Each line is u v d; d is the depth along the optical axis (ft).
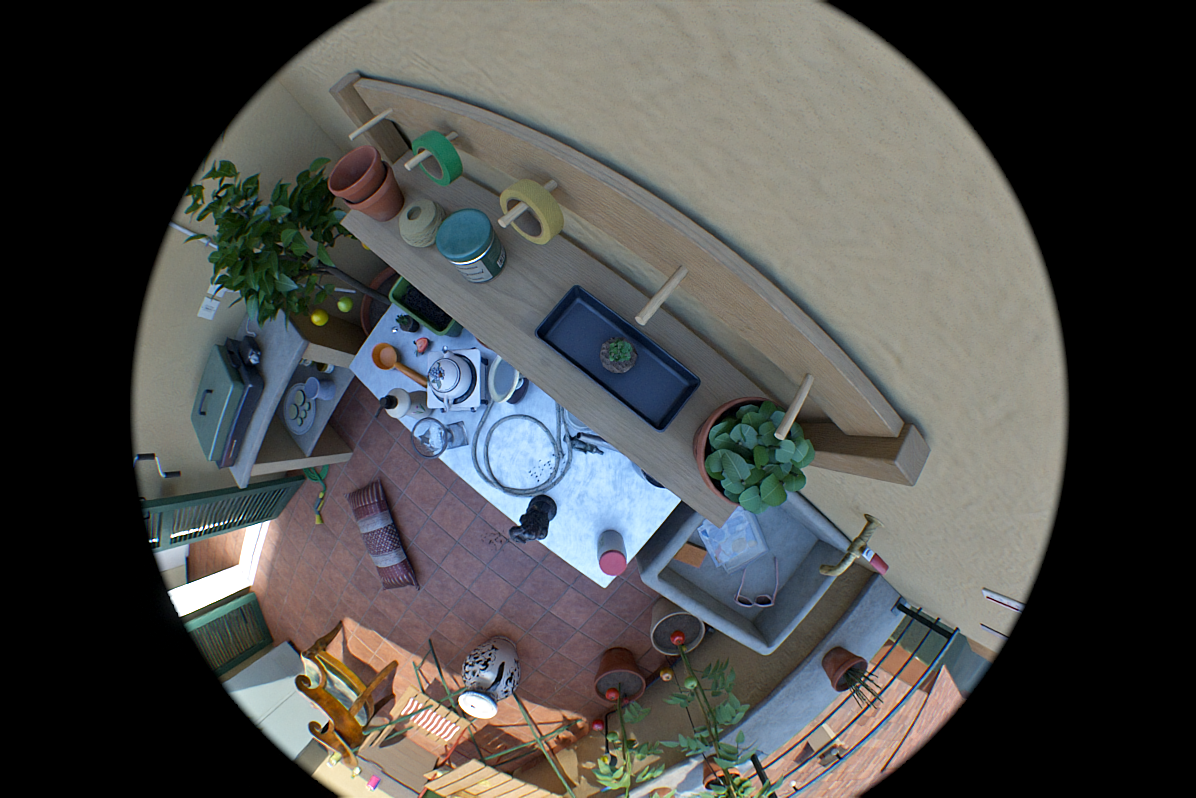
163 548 1.807
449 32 0.501
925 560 1.468
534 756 5.107
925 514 1.104
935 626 2.077
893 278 0.506
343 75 0.878
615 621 5.268
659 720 4.017
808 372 0.918
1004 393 0.395
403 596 5.250
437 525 5.309
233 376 2.317
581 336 1.430
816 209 0.527
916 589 2.113
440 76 0.744
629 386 1.424
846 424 0.977
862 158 0.351
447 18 0.437
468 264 1.243
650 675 5.204
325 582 5.237
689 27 0.310
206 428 2.225
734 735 2.777
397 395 2.169
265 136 1.500
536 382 1.435
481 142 0.932
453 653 5.214
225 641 3.585
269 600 5.172
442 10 0.401
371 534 4.859
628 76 0.495
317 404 4.118
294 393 4.082
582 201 0.954
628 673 4.535
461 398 2.354
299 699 3.756
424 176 1.472
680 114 0.530
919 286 0.461
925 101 0.165
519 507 2.584
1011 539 0.558
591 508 2.587
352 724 3.094
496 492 2.587
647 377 1.425
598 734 4.686
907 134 0.244
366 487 5.095
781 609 2.847
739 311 0.929
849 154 0.365
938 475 0.837
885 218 0.414
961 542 0.938
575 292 1.378
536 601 5.279
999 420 0.447
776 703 2.798
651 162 0.730
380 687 5.140
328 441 4.909
